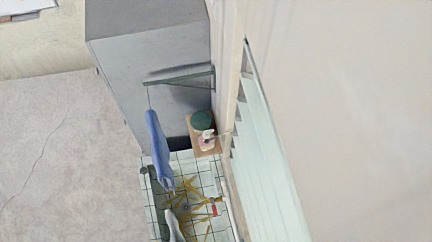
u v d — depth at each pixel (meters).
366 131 0.306
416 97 0.227
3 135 2.727
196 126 1.730
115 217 2.349
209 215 1.880
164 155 1.243
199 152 1.707
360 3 0.295
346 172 0.355
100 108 2.960
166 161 1.241
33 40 2.751
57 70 3.129
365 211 0.310
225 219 1.696
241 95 1.119
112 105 2.983
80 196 2.441
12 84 3.071
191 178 2.035
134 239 2.239
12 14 2.453
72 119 2.881
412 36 0.227
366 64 0.298
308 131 0.468
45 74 3.141
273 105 0.635
